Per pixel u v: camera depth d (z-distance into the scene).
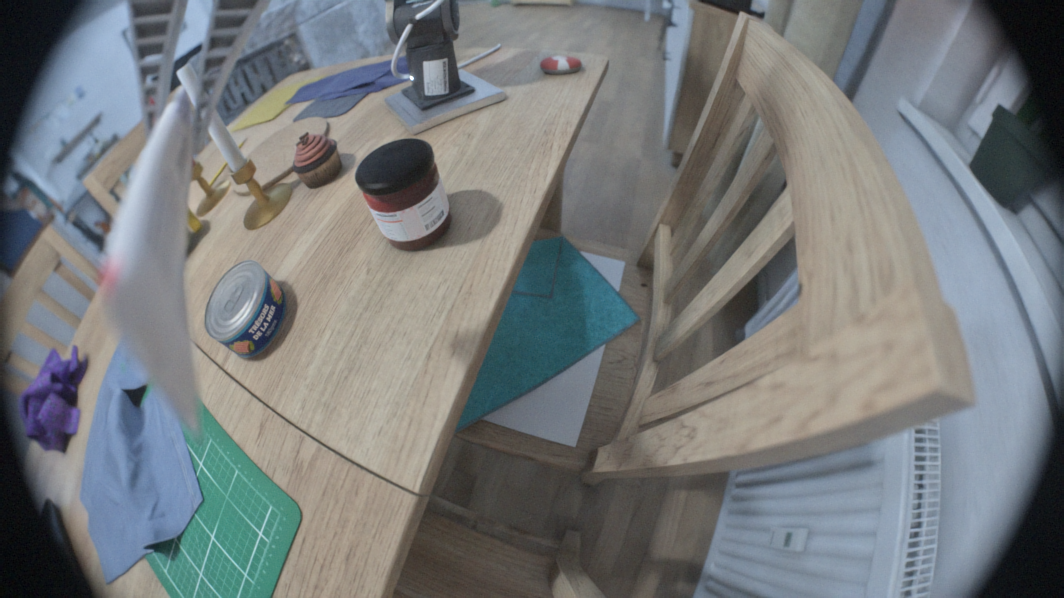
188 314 0.056
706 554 0.669
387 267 0.289
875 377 0.063
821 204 0.133
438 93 0.408
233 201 0.379
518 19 3.033
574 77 0.474
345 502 0.186
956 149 0.223
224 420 0.212
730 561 0.477
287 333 0.258
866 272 0.085
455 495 0.813
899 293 0.060
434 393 0.230
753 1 1.158
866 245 0.087
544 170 0.345
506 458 0.868
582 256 0.633
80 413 0.184
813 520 0.321
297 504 0.180
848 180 0.106
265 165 0.400
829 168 0.126
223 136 0.249
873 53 0.385
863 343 0.073
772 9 0.503
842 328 0.085
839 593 0.185
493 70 0.504
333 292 0.279
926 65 0.236
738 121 0.299
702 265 1.167
